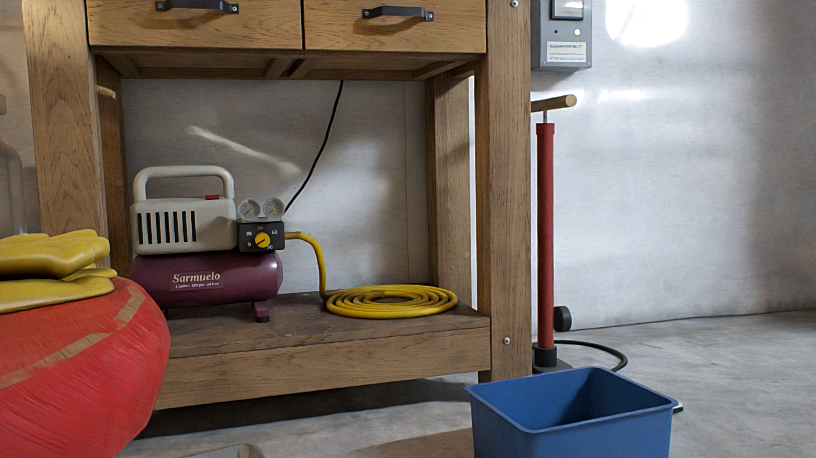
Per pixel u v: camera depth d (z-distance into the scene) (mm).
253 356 1207
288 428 1260
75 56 1078
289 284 1653
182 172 1339
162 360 195
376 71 1588
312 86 1626
